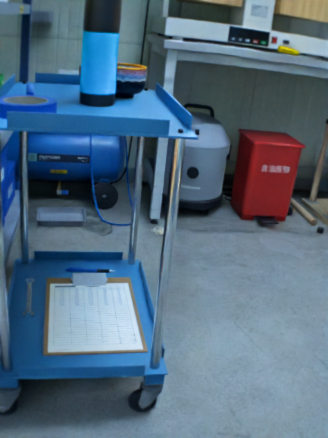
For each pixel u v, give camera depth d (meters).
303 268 1.778
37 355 0.972
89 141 1.974
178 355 1.237
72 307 1.147
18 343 0.998
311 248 1.953
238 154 2.182
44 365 0.947
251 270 1.719
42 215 1.937
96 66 0.894
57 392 1.054
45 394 1.042
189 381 1.148
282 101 2.444
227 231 2.014
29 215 1.928
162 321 0.935
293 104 2.463
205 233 1.969
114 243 1.790
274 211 2.141
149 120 0.751
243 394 1.124
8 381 0.908
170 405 1.065
